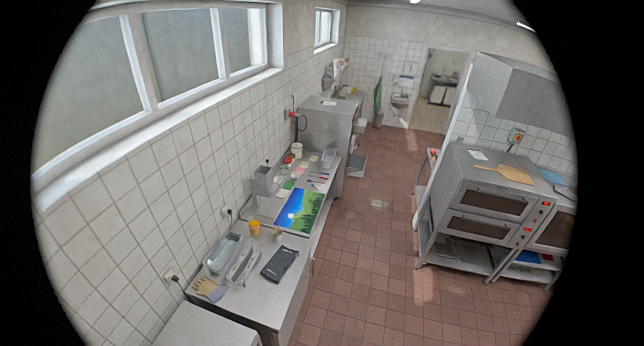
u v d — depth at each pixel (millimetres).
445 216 2221
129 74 3585
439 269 2799
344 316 2352
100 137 1054
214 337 1351
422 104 7974
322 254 2971
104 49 3054
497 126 2271
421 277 2715
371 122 6400
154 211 1275
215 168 1756
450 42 4784
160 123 1314
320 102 3244
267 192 2106
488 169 2051
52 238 752
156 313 1404
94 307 965
